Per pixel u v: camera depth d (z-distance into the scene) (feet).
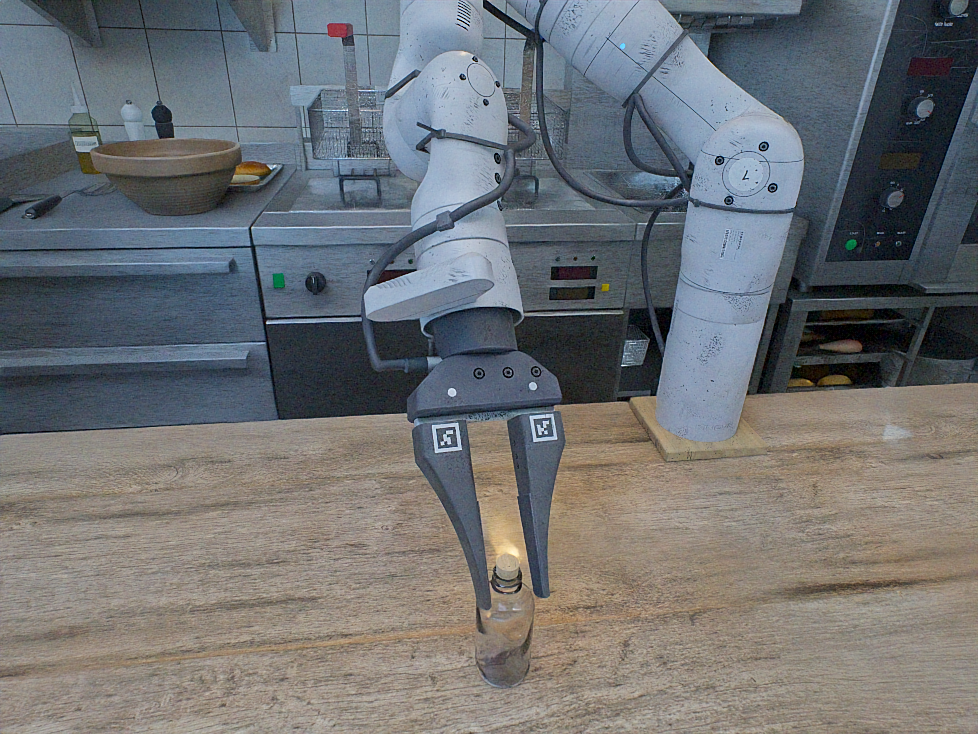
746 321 2.004
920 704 1.387
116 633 1.506
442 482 1.295
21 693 1.364
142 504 1.923
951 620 1.596
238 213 4.313
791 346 5.128
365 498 1.970
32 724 1.304
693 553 1.786
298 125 5.577
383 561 1.732
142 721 1.314
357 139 4.737
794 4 4.373
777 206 1.810
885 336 6.228
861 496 2.035
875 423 2.441
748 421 2.433
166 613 1.561
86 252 3.974
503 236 1.460
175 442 2.222
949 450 2.285
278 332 4.326
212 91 5.837
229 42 5.673
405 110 1.520
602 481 2.074
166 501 1.938
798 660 1.480
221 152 4.064
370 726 1.314
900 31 3.900
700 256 1.959
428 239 1.422
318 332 4.363
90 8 5.385
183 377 4.456
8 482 2.004
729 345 2.039
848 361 5.613
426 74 1.456
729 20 4.427
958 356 5.891
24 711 1.328
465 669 1.438
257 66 5.789
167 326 4.266
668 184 6.179
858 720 1.350
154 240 3.967
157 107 5.353
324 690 1.384
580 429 2.355
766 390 5.357
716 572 1.723
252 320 4.323
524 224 4.229
